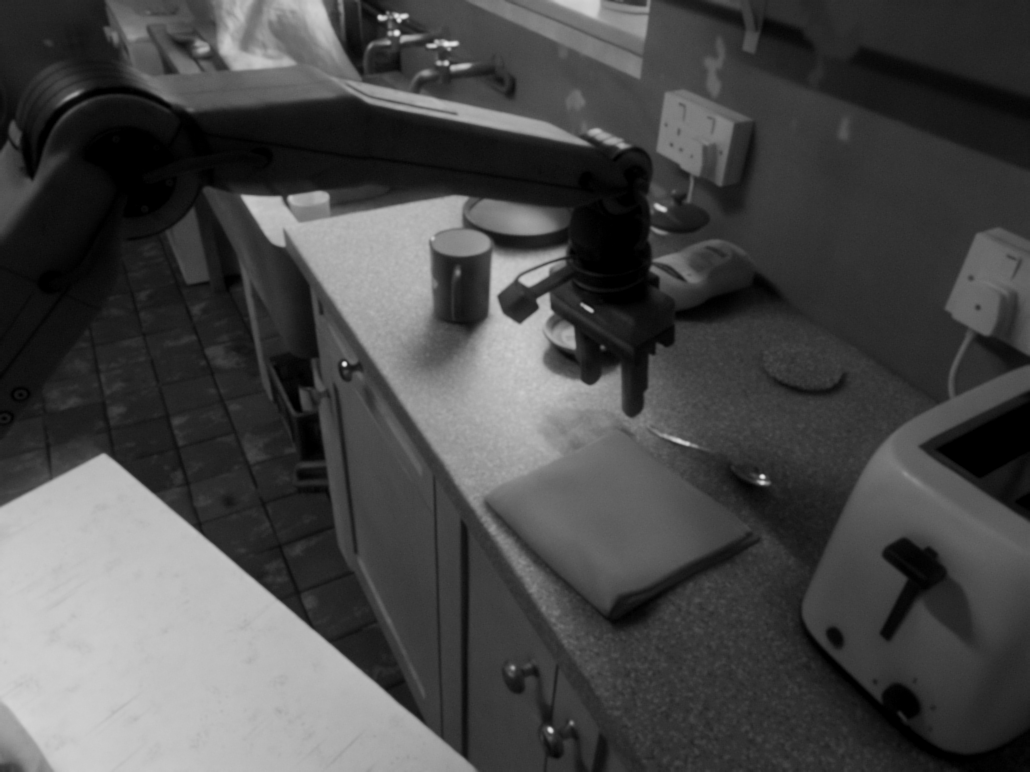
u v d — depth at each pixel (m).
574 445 0.813
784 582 0.677
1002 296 0.745
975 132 0.781
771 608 0.654
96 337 2.565
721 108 1.068
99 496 0.835
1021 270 0.741
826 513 0.745
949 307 0.817
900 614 0.529
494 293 1.059
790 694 0.591
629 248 0.603
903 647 0.538
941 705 0.526
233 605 0.728
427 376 0.903
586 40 1.317
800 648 0.624
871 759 0.553
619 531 0.711
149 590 0.739
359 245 1.161
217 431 2.205
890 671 0.553
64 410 2.262
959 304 0.781
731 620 0.644
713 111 1.057
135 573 0.755
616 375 0.915
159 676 0.668
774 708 0.582
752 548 0.707
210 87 0.407
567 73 1.390
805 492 0.767
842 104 0.908
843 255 0.962
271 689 0.661
